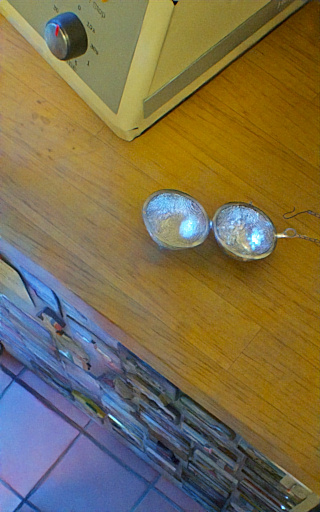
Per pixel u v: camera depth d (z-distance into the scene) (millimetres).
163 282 627
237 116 661
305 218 640
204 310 622
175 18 547
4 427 1518
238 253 601
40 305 949
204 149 654
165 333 617
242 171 649
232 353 614
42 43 635
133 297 624
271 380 609
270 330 618
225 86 667
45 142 654
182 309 622
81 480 1496
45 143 654
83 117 660
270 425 601
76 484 1494
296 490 809
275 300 624
